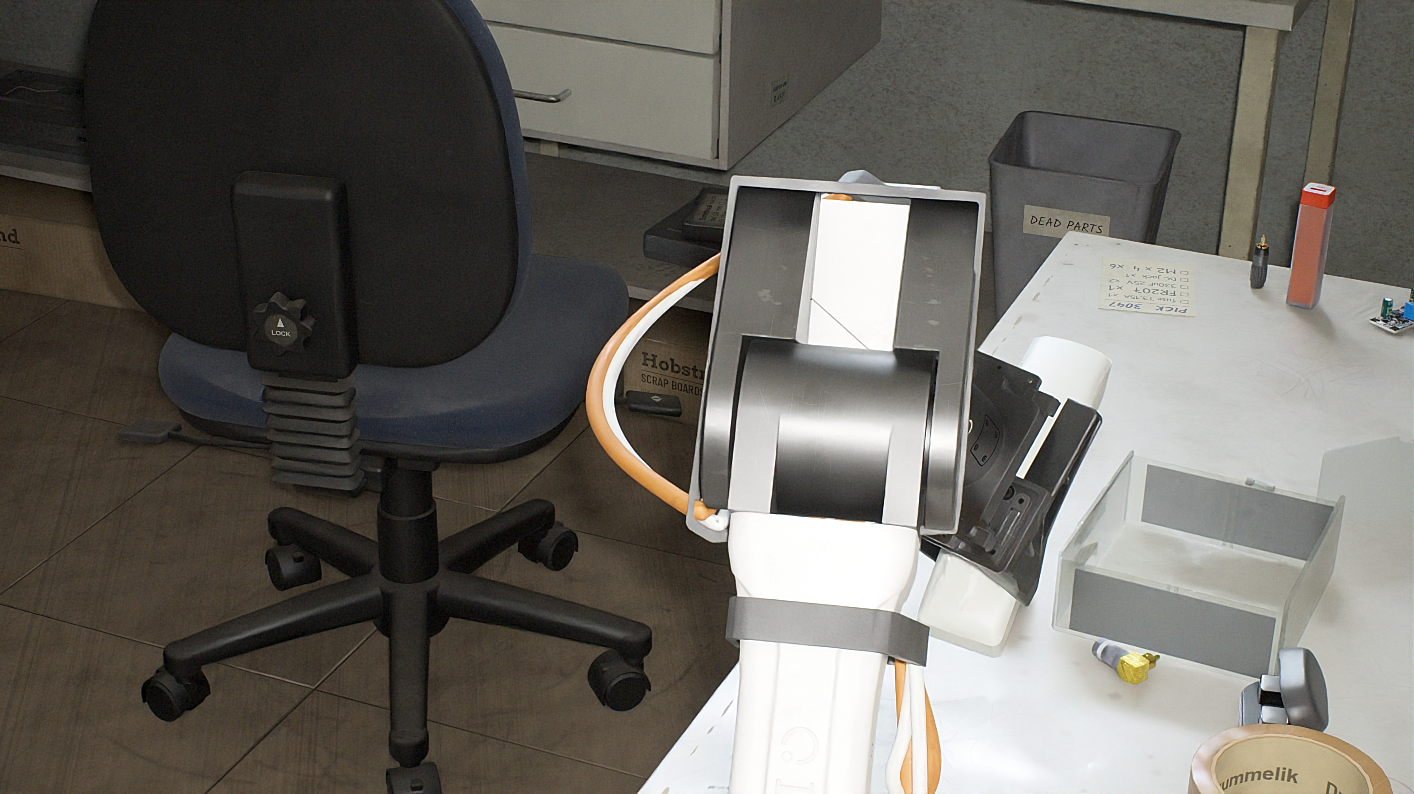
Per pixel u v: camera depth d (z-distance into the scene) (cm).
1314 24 321.8
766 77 295.9
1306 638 143.5
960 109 347.5
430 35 207.2
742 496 82.4
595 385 100.5
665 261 330.6
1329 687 138.7
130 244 225.7
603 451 323.4
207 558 296.0
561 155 369.4
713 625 284.1
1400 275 331.4
